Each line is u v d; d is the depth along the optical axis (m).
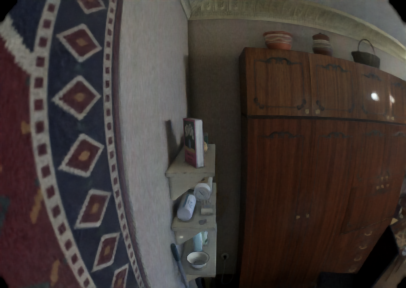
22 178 0.166
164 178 0.904
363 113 1.319
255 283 1.703
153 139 0.759
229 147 1.887
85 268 0.264
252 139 1.419
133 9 0.493
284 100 1.354
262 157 1.441
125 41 0.476
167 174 0.909
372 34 1.390
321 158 1.416
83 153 0.303
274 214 1.529
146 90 0.674
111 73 0.387
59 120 0.241
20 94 0.158
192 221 1.016
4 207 0.126
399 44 1.201
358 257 1.617
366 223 1.518
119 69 0.444
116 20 0.370
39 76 0.188
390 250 0.887
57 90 0.230
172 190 0.989
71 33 0.234
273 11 1.525
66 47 0.231
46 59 0.194
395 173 1.391
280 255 1.615
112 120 0.407
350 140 1.369
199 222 0.999
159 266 0.727
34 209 0.181
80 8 0.235
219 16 1.619
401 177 1.393
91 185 0.322
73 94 0.269
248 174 1.472
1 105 0.126
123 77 0.488
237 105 1.806
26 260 0.138
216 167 1.906
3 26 0.078
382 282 1.244
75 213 0.269
